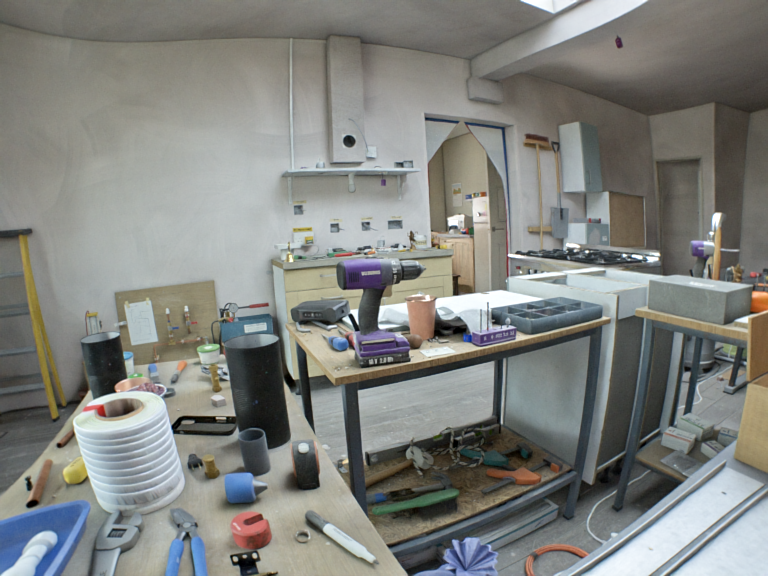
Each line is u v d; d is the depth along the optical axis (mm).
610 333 1231
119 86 2307
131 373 1112
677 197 5296
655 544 308
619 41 2411
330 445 2096
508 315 1163
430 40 2948
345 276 877
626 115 4380
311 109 2916
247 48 2634
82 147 2276
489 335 1018
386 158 3209
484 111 3509
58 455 624
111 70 2261
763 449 386
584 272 1786
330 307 1281
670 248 5584
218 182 2737
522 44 2719
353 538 478
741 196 4305
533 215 3880
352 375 874
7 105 2057
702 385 2267
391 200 3276
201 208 2717
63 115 2185
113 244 2487
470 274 6132
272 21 2406
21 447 1854
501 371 1726
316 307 1320
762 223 4170
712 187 3944
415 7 2358
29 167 2149
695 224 5067
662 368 1497
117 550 402
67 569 386
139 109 2403
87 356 725
